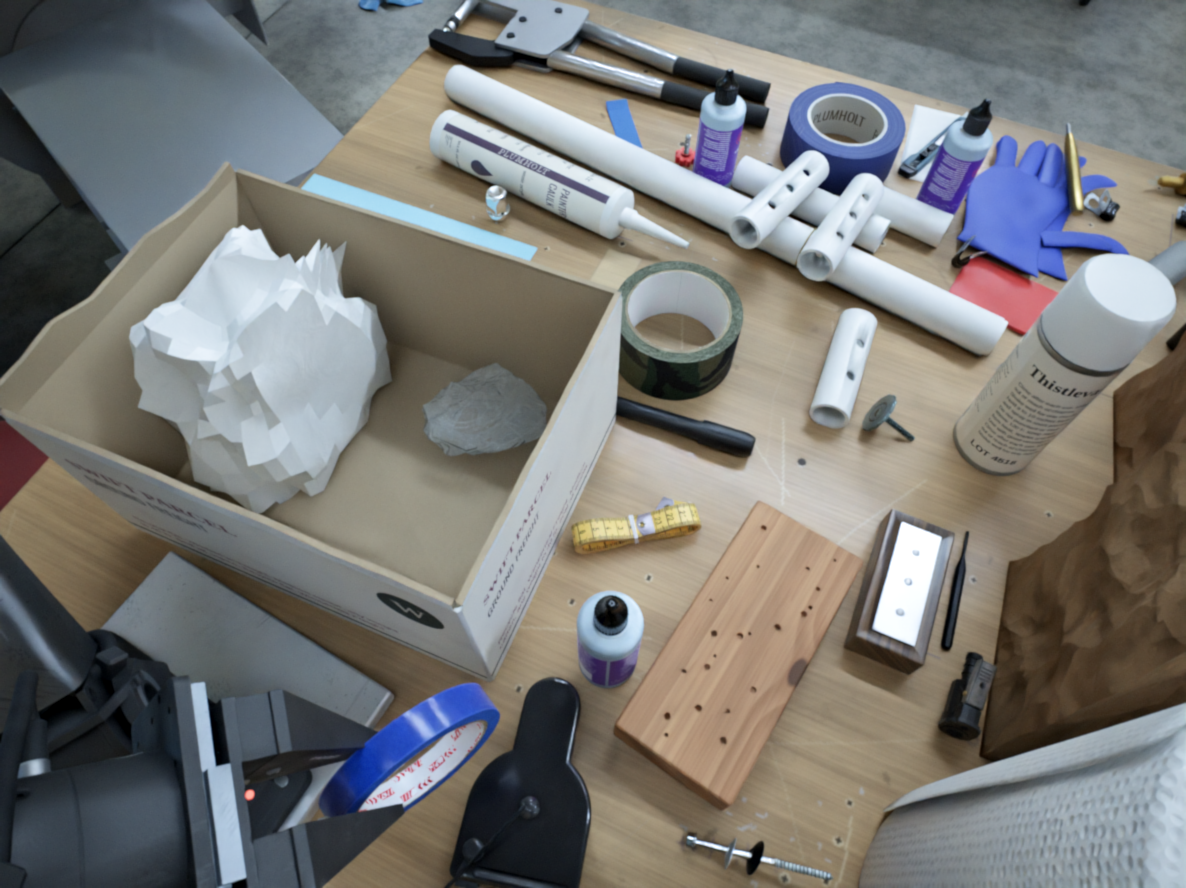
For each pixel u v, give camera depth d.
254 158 1.424
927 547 0.587
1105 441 0.673
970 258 0.775
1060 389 0.548
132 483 0.480
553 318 0.583
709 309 0.708
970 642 0.583
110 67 1.520
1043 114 2.291
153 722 0.315
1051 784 0.328
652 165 0.785
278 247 0.652
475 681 0.564
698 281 0.691
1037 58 2.427
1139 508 0.465
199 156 1.420
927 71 2.384
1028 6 2.569
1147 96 2.343
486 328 0.630
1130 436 0.651
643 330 0.726
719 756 0.505
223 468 0.569
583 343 0.594
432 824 0.517
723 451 0.663
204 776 0.290
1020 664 0.544
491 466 0.648
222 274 0.499
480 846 0.480
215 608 0.571
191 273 0.580
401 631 0.533
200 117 1.467
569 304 0.561
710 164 0.781
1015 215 0.789
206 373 0.505
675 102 0.879
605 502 0.637
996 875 0.333
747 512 0.634
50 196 2.068
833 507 0.638
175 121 1.459
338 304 0.569
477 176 0.809
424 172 0.827
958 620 0.592
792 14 2.522
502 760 0.512
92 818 0.265
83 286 1.914
